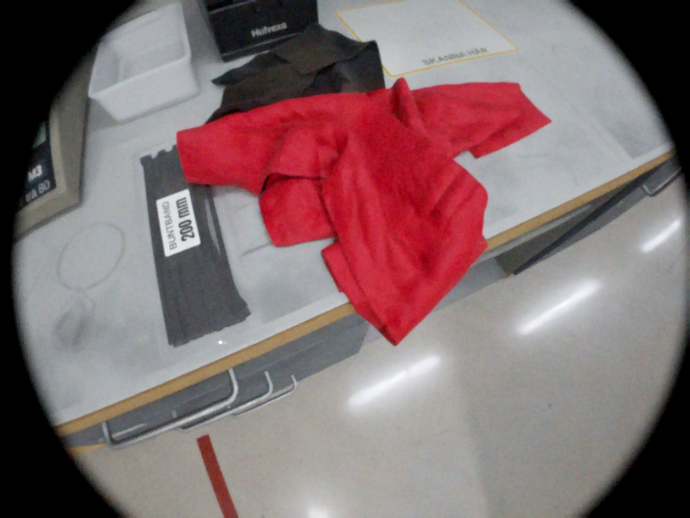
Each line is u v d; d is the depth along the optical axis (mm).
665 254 1294
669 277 1247
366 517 901
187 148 273
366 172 257
